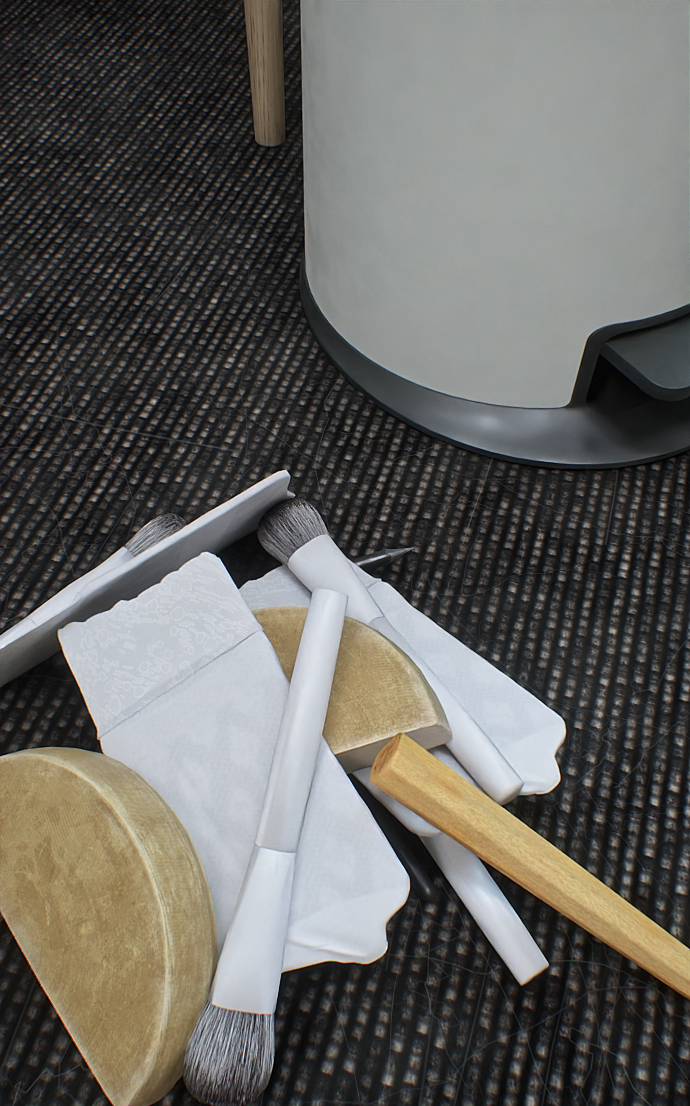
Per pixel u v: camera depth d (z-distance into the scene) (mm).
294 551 449
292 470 528
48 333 587
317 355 582
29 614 469
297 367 576
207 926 342
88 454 530
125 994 332
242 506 428
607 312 489
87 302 605
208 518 416
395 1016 368
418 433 547
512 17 383
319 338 584
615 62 389
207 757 371
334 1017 367
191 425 545
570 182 431
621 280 475
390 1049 361
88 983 340
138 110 737
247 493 423
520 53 393
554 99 403
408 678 369
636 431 538
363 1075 356
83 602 397
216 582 388
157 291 613
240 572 487
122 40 799
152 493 516
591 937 387
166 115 734
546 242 456
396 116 440
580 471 533
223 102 747
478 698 408
